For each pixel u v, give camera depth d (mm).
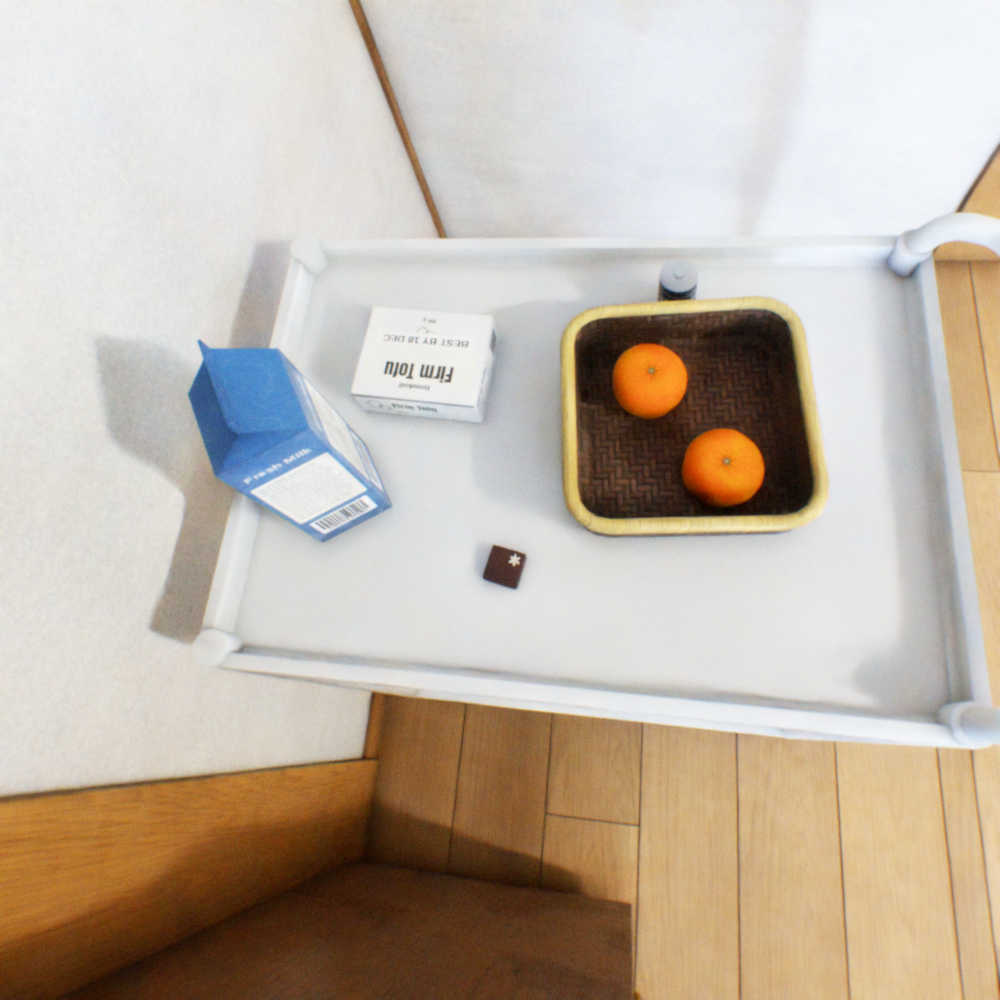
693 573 627
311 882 1033
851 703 572
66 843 586
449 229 1614
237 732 860
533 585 644
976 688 544
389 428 723
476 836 1256
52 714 583
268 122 880
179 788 732
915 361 667
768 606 608
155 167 681
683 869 1192
